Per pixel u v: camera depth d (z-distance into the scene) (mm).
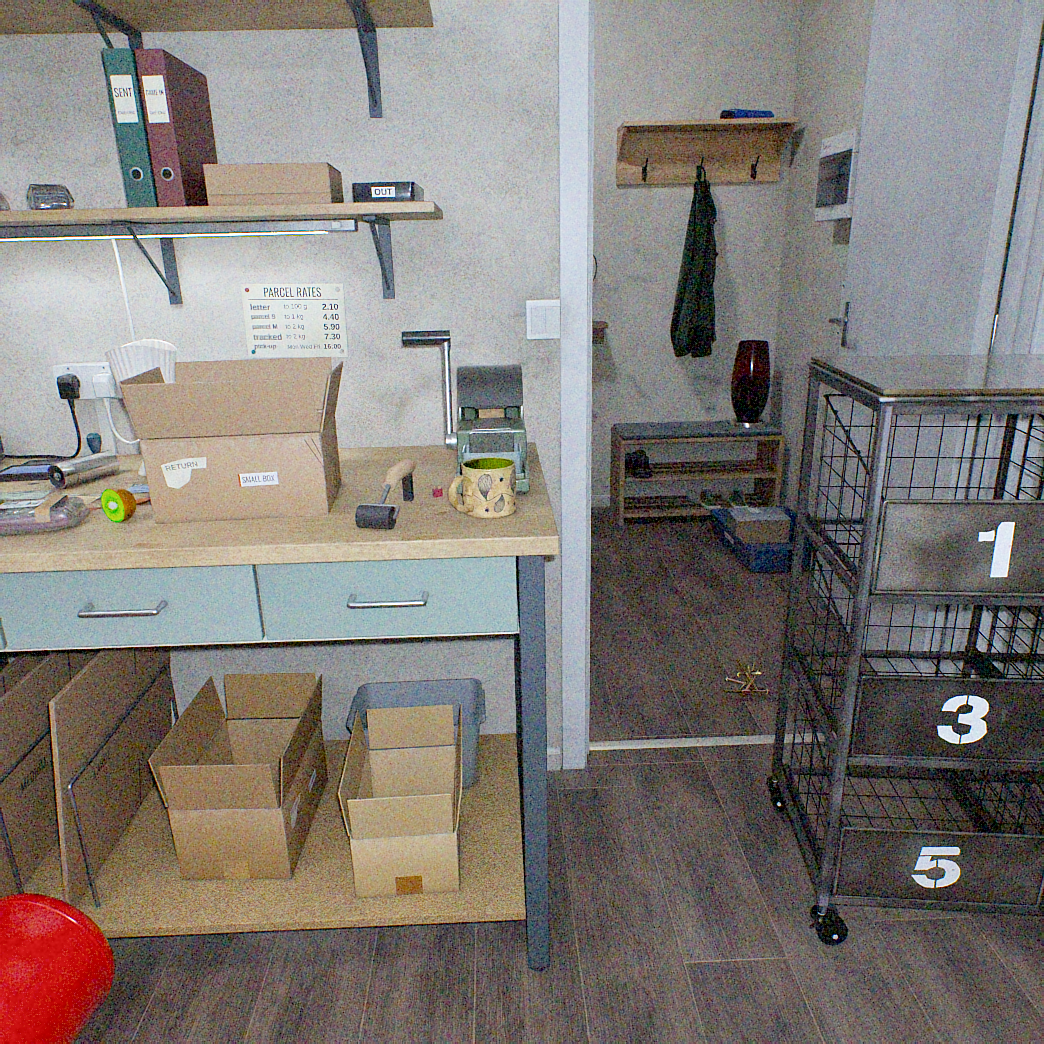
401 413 1709
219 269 1603
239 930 1384
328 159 1545
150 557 1121
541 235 1603
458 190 1571
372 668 1905
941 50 1985
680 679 2413
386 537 1142
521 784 1939
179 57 1481
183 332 1641
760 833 1763
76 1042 1324
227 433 1191
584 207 1575
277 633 1200
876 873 1412
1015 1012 1336
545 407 1715
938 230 2001
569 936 1507
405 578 1178
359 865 1406
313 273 1612
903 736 1319
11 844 1420
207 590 1174
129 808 1628
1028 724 1291
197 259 1596
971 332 1833
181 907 1418
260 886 1461
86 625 1185
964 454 1912
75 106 1502
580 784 1943
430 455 1621
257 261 1601
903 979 1401
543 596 1193
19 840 1446
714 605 2919
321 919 1384
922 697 1293
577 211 1577
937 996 1368
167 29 1452
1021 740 1301
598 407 3959
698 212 3569
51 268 1593
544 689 1244
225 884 1468
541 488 1368
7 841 1371
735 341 3877
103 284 1605
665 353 3884
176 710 1785
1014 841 1364
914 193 2143
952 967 1422
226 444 1199
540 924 1395
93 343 1642
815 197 3357
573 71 1498
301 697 1701
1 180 1538
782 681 1735
